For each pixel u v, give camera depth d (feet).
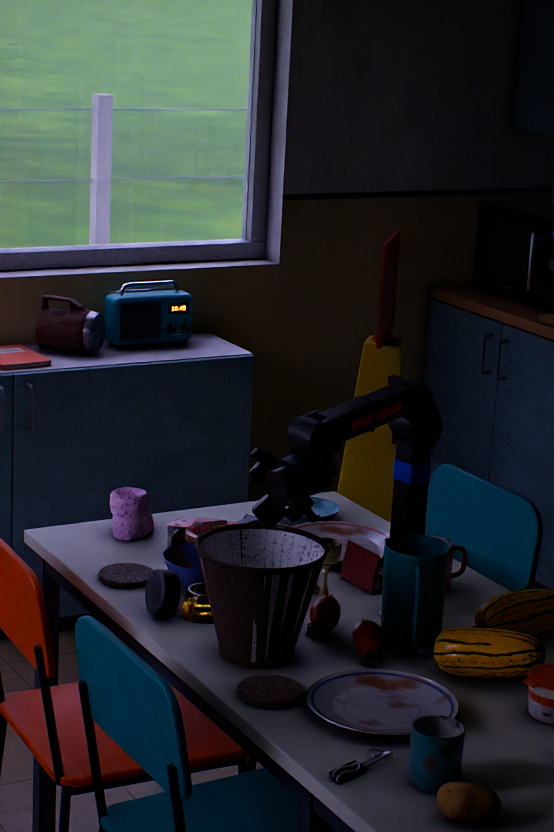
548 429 16.897
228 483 16.606
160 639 9.974
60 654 15.757
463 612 10.630
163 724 8.648
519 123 18.343
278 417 17.982
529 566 11.681
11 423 15.315
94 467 15.841
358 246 17.928
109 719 9.366
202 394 16.208
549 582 17.093
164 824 9.787
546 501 17.023
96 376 15.612
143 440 16.022
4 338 16.236
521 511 11.783
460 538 12.318
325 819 8.488
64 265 16.669
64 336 15.872
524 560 11.728
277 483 9.568
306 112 17.220
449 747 8.231
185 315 16.531
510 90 18.376
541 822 8.080
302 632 10.186
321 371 18.100
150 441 16.062
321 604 10.114
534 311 17.447
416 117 17.877
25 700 11.283
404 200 18.064
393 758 8.646
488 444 17.802
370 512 12.444
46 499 15.681
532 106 18.124
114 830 9.698
